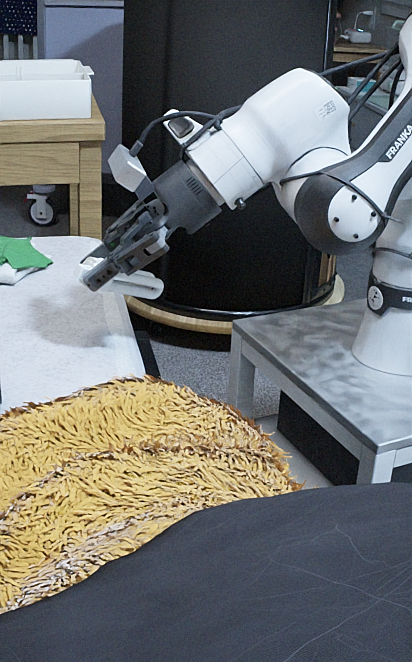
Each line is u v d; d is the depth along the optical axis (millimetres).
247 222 2125
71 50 2897
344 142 952
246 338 1444
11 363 964
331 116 913
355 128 3135
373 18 4021
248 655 193
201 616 223
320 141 939
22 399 893
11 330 1042
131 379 876
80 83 1403
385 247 1275
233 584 243
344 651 187
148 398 762
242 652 195
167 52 1997
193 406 773
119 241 1006
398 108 863
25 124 1395
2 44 4659
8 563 536
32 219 3177
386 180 871
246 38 1923
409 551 239
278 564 250
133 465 623
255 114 908
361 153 866
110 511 586
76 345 1011
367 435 1160
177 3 1932
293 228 2170
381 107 2914
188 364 2232
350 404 1234
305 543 263
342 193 860
